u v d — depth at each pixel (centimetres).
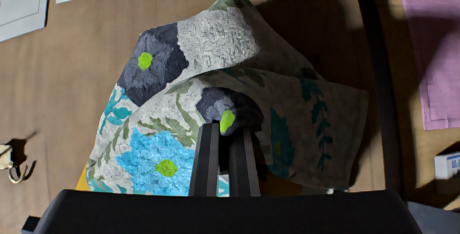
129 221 6.2
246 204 6.8
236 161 10.3
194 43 20.2
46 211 6.8
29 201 25.6
